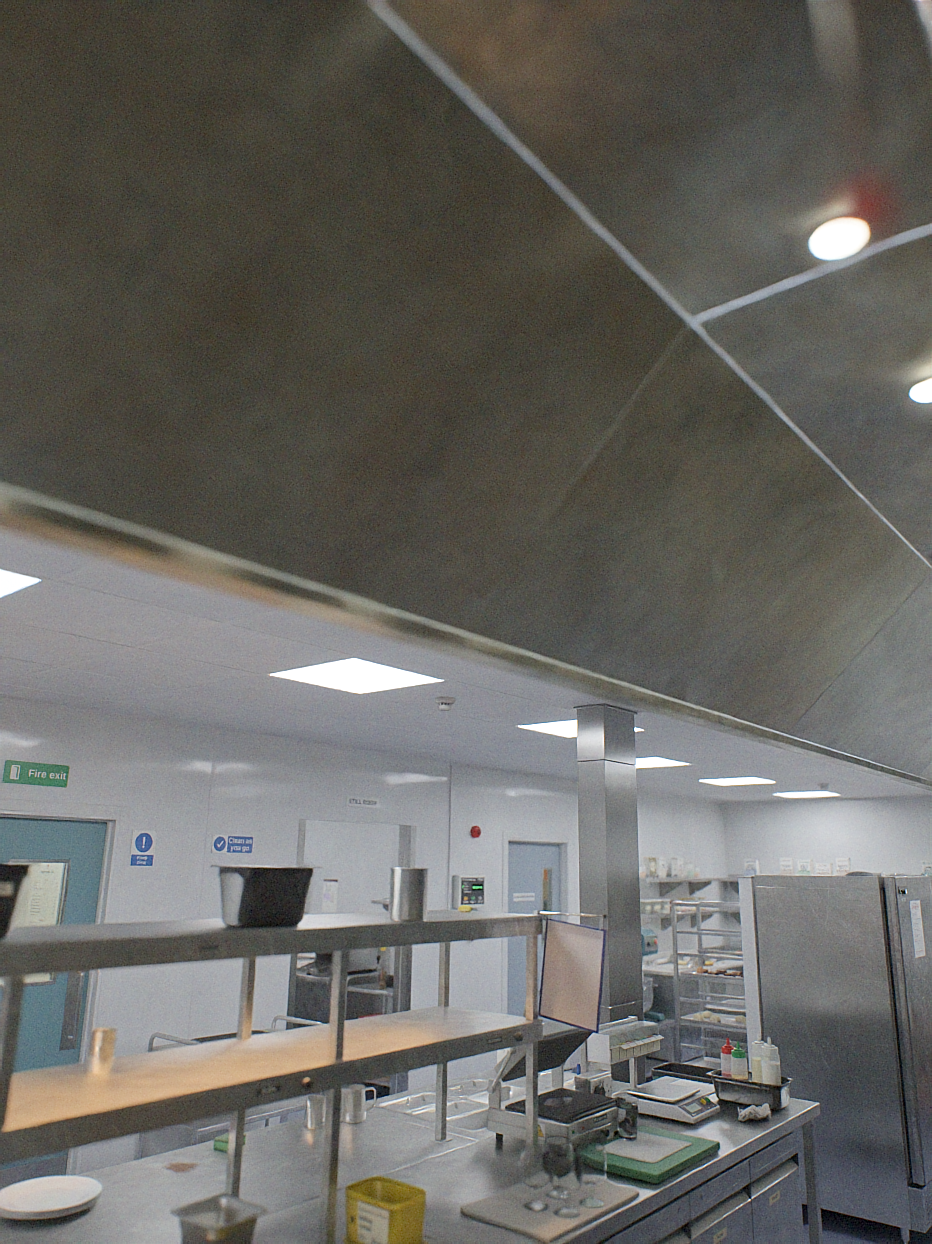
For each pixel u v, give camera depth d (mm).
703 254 1283
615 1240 2437
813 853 10077
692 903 5836
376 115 983
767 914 5106
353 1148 2947
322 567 1345
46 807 4603
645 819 9367
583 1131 2946
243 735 5624
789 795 9816
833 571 2265
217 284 1004
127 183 894
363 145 995
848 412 1720
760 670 2395
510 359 1293
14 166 835
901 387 1627
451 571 1503
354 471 1267
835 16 392
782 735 2728
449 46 962
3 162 829
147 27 824
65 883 4693
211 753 5425
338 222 1034
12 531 1058
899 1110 4478
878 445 1851
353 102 961
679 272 1323
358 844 8297
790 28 934
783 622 2291
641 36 946
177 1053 2319
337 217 1030
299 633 3176
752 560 2014
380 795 6464
